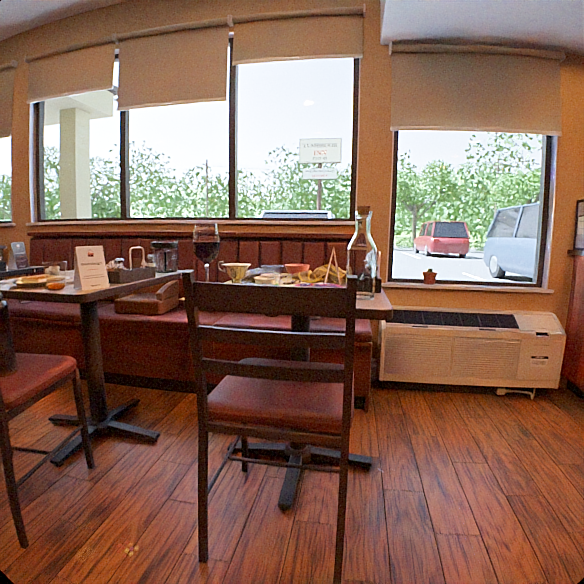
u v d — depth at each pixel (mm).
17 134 2486
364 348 1778
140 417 1738
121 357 2019
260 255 2222
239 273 1194
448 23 1720
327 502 1195
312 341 801
